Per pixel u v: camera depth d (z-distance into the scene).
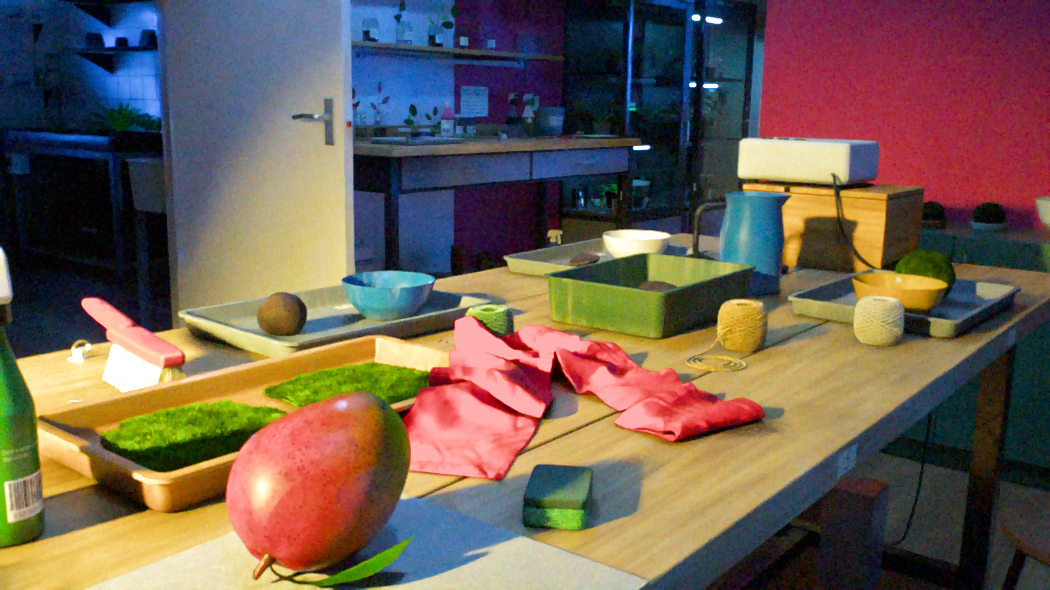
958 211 3.198
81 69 6.745
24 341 4.350
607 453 0.924
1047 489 2.854
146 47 5.885
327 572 0.676
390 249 3.841
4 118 6.686
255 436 0.662
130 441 0.880
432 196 4.884
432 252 4.938
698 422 0.967
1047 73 2.985
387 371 1.128
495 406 1.012
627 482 0.855
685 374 1.198
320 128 3.220
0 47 6.605
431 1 4.699
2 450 0.695
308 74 3.217
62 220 6.055
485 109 5.102
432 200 4.888
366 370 1.123
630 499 0.818
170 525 0.753
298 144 3.294
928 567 2.029
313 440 0.647
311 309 1.511
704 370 1.218
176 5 3.569
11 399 0.699
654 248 1.954
